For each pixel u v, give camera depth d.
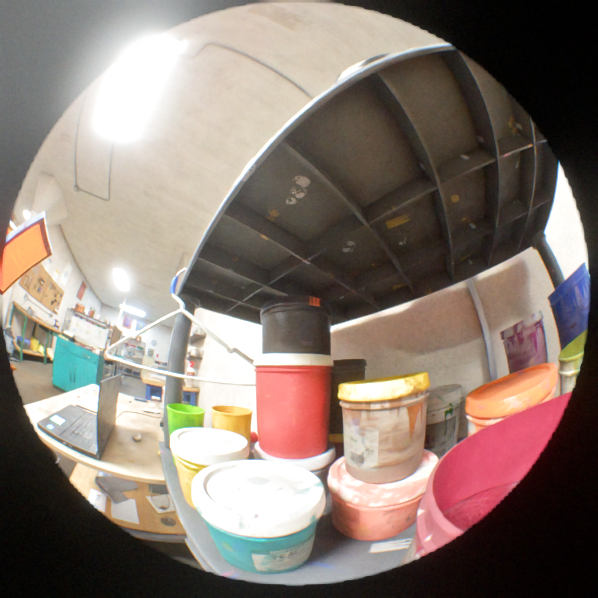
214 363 1.302
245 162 1.432
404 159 0.128
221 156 1.331
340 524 0.054
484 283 0.255
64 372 0.747
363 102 0.083
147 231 2.089
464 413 0.198
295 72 0.608
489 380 0.183
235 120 1.004
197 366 1.711
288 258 0.289
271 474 0.088
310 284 0.373
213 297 0.428
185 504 0.063
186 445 0.110
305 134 0.120
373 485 0.074
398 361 0.378
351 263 0.305
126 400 0.679
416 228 0.216
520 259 0.170
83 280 2.938
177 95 0.592
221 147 1.239
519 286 0.170
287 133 0.094
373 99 0.078
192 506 0.063
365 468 0.087
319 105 0.073
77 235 1.591
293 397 0.176
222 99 0.780
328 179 0.139
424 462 0.082
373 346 0.447
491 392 0.076
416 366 0.338
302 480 0.081
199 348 1.825
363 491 0.067
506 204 0.116
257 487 0.067
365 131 0.110
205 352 1.586
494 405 0.053
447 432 0.120
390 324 0.431
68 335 1.065
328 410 0.191
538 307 0.114
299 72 0.608
